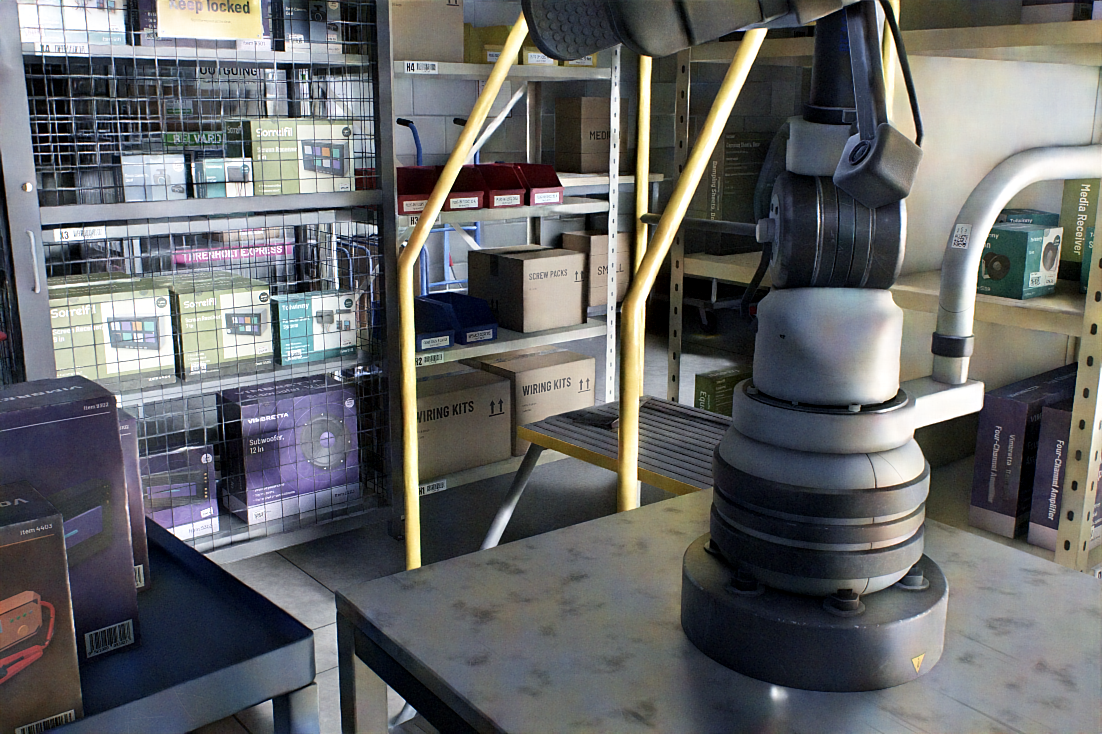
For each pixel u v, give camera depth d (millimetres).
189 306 2776
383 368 3121
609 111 6089
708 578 720
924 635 677
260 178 2846
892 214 648
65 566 767
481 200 3359
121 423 1002
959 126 2101
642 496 3580
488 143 6044
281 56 2771
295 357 3004
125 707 805
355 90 5467
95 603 905
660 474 1645
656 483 1650
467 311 3623
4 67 2317
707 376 2389
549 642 727
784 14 374
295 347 2999
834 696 661
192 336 2796
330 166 2969
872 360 663
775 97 6430
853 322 666
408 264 1681
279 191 2887
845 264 658
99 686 874
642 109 1963
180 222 2685
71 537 881
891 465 666
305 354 2913
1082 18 1686
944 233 2137
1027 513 1921
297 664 903
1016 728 628
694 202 7063
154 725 824
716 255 2326
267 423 2983
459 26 3239
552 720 634
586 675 685
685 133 2242
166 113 4426
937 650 697
